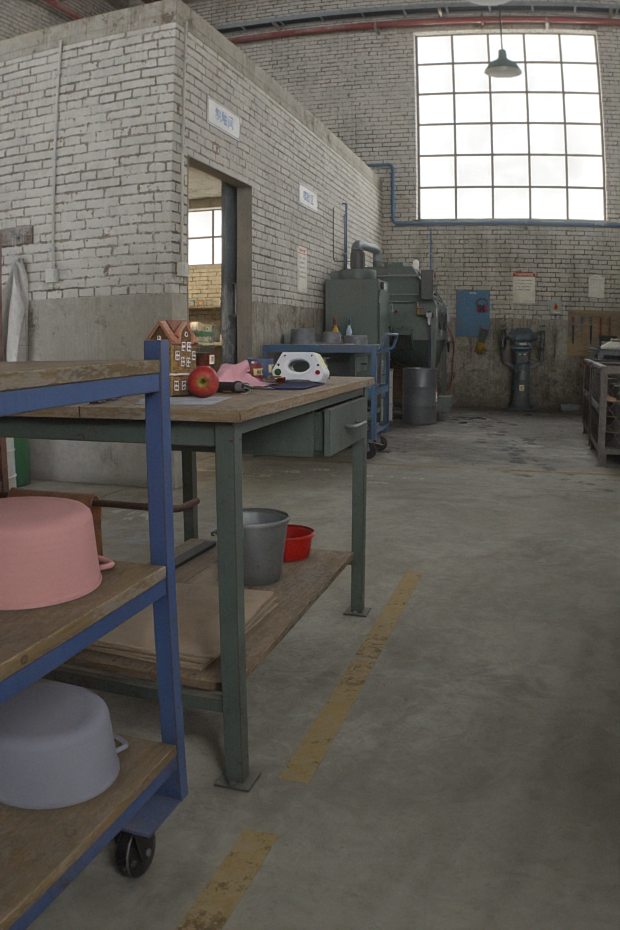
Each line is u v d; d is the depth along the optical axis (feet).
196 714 6.246
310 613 8.689
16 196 15.940
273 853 4.395
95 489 15.700
